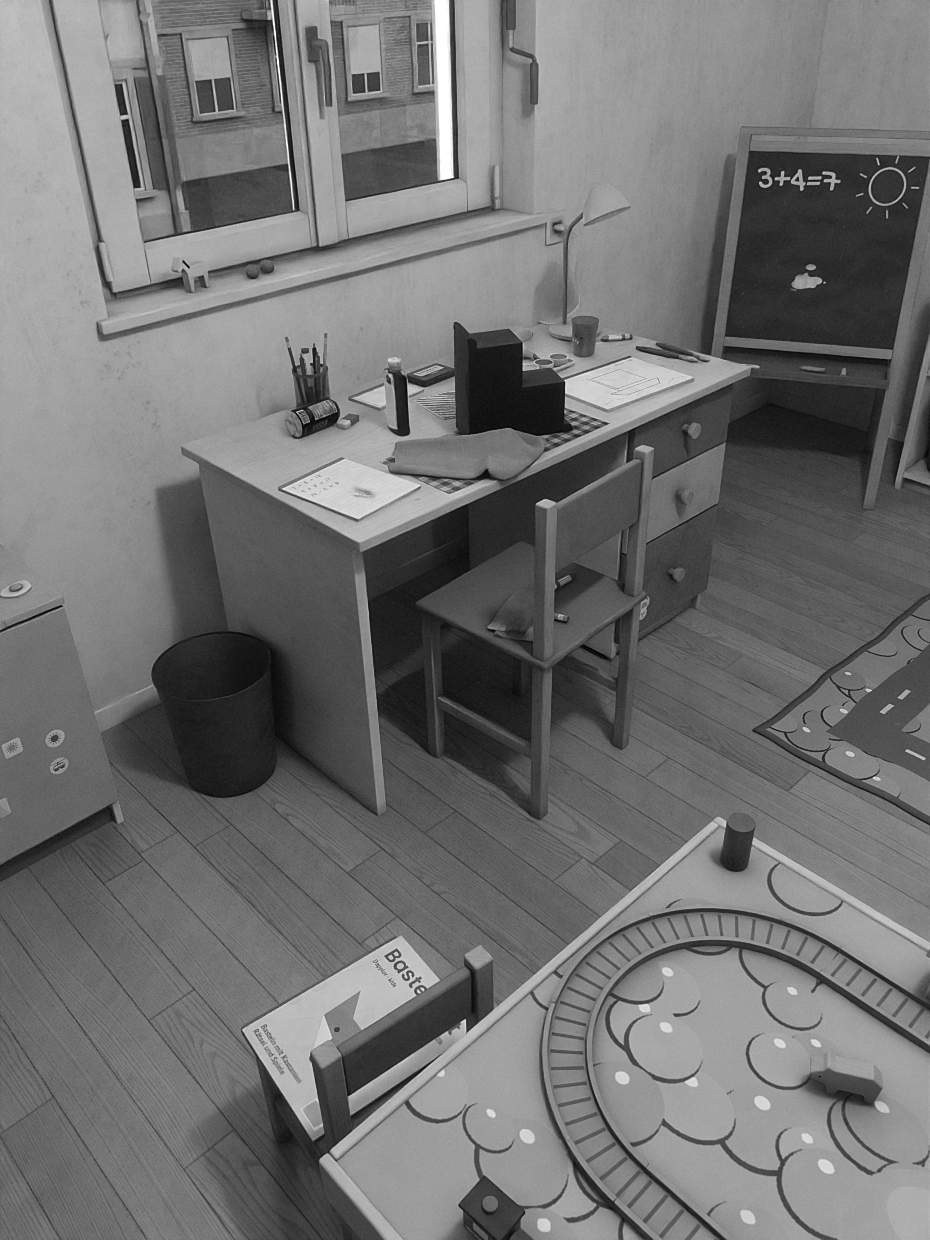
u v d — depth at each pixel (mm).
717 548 3196
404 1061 1429
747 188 3163
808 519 3342
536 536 1842
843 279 3166
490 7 2620
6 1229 1522
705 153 3276
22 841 2056
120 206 2144
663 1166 1103
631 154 3034
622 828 2191
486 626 2086
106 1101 1692
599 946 1344
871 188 3056
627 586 2166
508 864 2113
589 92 2816
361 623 1959
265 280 2328
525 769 2356
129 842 2191
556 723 2494
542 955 1919
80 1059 1758
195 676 2354
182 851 2165
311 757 2375
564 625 2082
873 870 2074
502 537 2810
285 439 2190
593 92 2827
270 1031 1474
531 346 2664
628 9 2796
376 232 2629
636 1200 1069
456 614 2127
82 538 2273
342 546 1887
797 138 3604
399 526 1855
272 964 1917
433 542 3097
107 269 2168
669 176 3196
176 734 2221
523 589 2203
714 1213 1061
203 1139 1634
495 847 2154
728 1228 1048
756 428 3979
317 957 1928
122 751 2444
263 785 2332
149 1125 1655
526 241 2873
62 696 1989
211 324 2288
